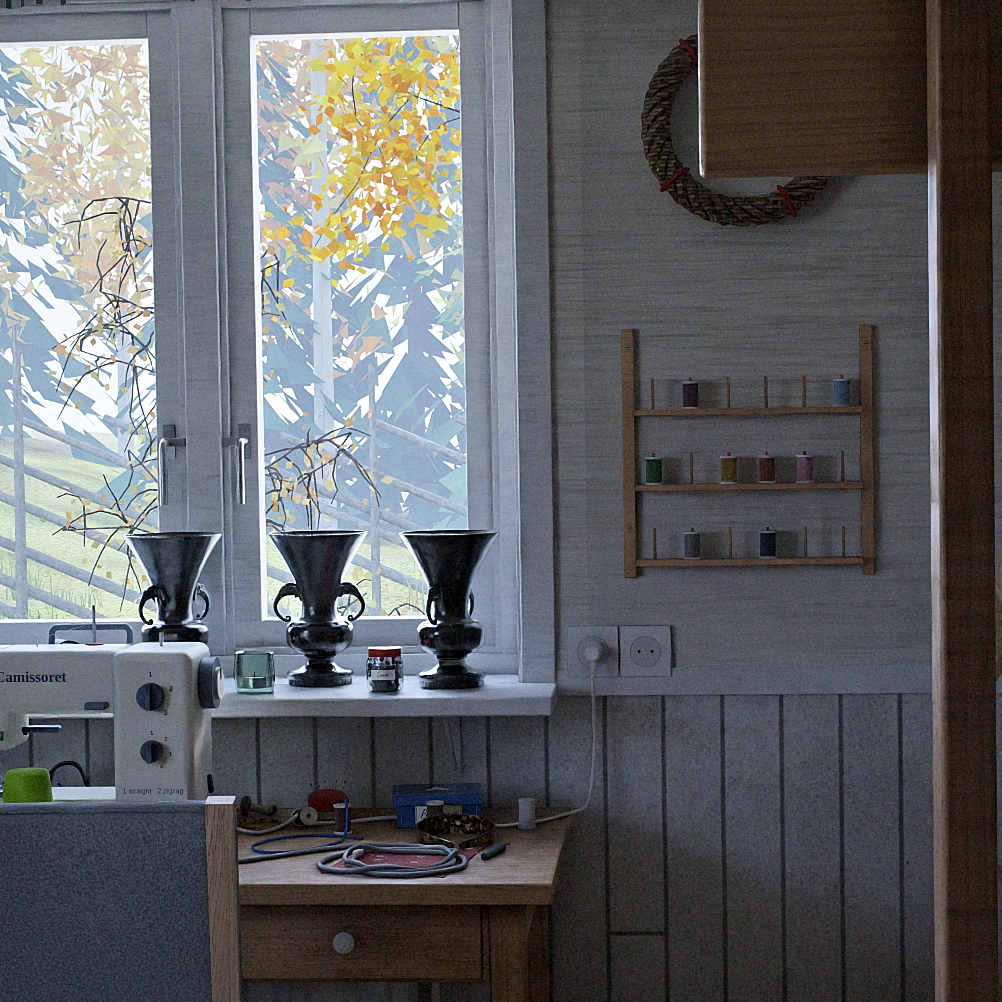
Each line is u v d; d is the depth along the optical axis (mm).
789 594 3695
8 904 2822
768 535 3654
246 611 3916
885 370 3669
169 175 3895
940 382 1236
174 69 3867
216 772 3776
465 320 3868
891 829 3698
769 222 3673
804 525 3689
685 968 3732
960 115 1228
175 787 3339
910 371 3666
